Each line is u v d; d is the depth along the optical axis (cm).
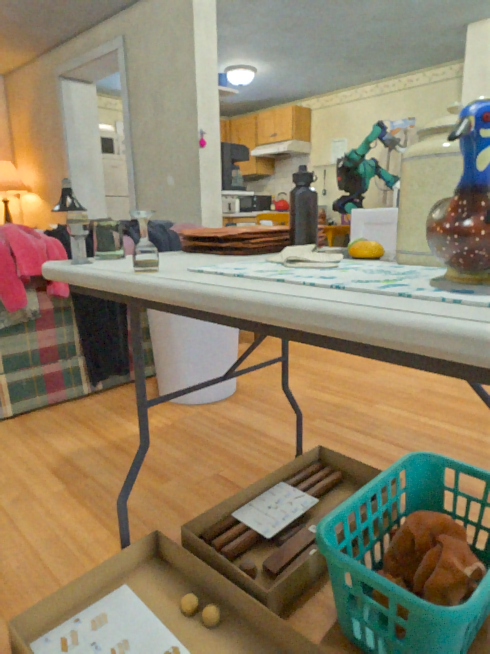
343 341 54.3
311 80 480.5
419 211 75.9
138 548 109.7
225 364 209.1
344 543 97.5
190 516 129.7
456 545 96.3
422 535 100.4
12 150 459.2
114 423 190.4
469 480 144.6
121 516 107.0
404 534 102.1
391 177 422.5
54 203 425.1
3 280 182.7
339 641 90.6
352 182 407.3
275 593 94.2
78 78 385.3
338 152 532.0
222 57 407.1
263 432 179.8
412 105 462.0
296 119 533.1
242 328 66.8
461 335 39.3
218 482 146.2
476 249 47.2
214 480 147.4
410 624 76.6
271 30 350.6
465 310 43.1
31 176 445.1
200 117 286.4
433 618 71.4
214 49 286.0
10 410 195.2
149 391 225.3
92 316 213.8
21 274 183.8
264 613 90.1
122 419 194.1
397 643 80.4
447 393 215.5
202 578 103.0
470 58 348.8
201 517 117.5
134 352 103.2
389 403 205.3
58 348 209.3
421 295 49.1
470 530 121.7
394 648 88.6
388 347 45.2
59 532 124.1
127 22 311.5
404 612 89.9
